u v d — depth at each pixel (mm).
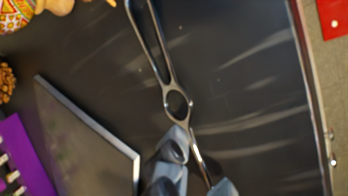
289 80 112
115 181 223
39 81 248
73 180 289
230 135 143
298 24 110
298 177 127
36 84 249
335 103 899
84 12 174
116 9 156
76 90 221
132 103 181
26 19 145
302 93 110
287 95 115
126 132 199
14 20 135
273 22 106
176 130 126
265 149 133
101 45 177
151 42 150
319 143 115
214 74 134
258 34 112
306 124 114
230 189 135
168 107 155
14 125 354
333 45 831
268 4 104
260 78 120
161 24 141
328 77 881
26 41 249
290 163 127
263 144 132
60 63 221
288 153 126
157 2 136
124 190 220
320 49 863
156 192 83
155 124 176
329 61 859
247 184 149
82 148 237
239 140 141
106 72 185
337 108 901
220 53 127
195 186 177
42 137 327
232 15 116
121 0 150
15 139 351
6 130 342
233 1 113
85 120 218
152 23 144
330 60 856
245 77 124
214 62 131
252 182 147
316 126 113
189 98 142
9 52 292
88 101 216
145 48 147
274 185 138
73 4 176
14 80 297
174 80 143
